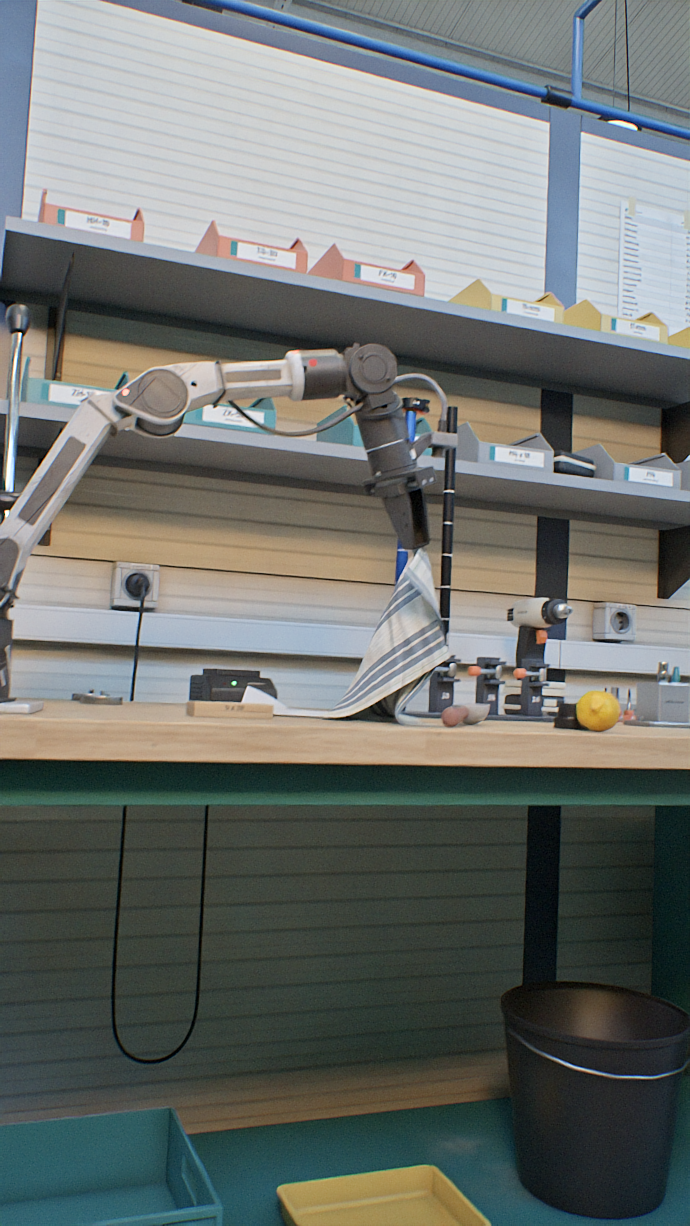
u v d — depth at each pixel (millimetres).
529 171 2169
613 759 1230
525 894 2069
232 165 1932
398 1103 1945
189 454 1773
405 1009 1961
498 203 2137
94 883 1768
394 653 1244
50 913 1739
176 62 1904
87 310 1817
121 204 1852
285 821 1896
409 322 1845
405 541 1268
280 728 1083
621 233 2244
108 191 1845
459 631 2048
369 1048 1930
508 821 2063
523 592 2106
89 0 1852
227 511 1891
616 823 2154
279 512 1927
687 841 1908
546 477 1791
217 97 1928
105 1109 1754
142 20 1886
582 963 2107
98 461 1809
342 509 1972
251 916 1863
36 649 1755
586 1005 1722
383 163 2046
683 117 7063
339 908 1924
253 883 1868
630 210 2256
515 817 2070
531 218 2165
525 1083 1524
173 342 1872
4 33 1794
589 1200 1465
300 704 1920
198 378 1161
